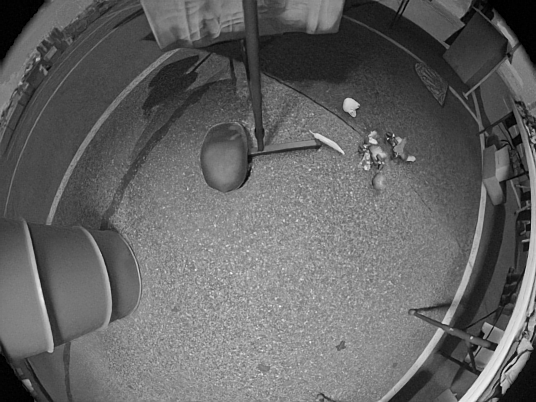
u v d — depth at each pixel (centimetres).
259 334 62.4
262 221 70.3
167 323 62.6
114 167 75.4
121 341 59.1
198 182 73.2
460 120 83.2
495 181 60.2
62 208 71.9
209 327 62.8
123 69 92.0
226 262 67.7
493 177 60.9
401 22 117.2
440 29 152.4
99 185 73.8
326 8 19.3
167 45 23.7
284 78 83.1
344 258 67.6
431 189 72.4
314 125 77.6
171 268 67.1
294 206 71.2
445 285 63.1
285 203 71.5
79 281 32.7
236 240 69.1
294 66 85.2
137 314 62.8
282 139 76.2
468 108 87.8
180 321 63.0
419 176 73.6
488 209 69.9
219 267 67.3
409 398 47.4
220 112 79.2
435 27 147.0
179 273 66.8
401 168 74.2
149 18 15.5
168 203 71.7
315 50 88.9
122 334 60.1
